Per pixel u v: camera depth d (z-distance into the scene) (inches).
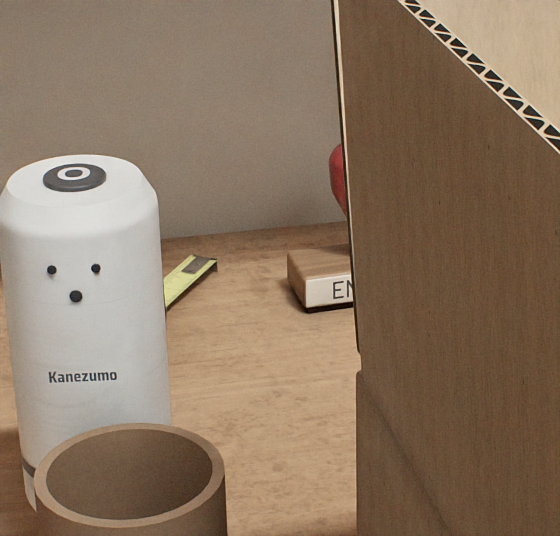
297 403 23.50
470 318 10.23
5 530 20.87
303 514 21.01
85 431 18.71
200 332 25.52
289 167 28.69
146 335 18.61
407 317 11.78
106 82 27.45
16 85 27.20
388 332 12.42
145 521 16.76
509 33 13.46
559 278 8.51
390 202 11.69
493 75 9.29
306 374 24.25
